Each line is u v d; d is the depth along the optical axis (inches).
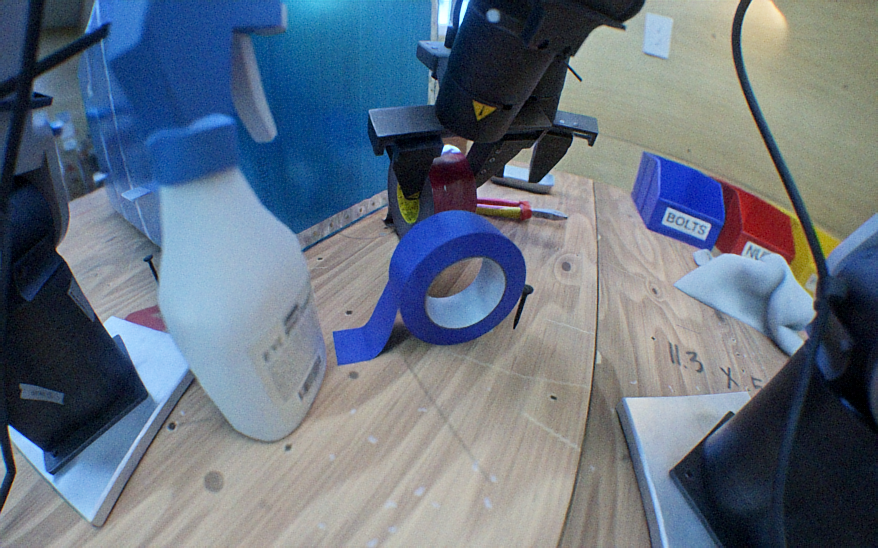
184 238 3.34
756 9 10.95
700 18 14.74
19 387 2.80
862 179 10.75
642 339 8.55
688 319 9.41
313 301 6.25
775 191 18.06
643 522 4.03
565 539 4.09
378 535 4.30
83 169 127.85
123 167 9.53
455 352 8.15
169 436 5.23
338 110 11.17
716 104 18.42
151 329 7.37
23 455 3.08
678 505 3.79
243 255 3.87
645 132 24.51
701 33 15.54
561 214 15.47
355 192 14.15
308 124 10.15
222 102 3.17
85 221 17.44
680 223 15.72
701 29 15.31
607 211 19.41
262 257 4.19
